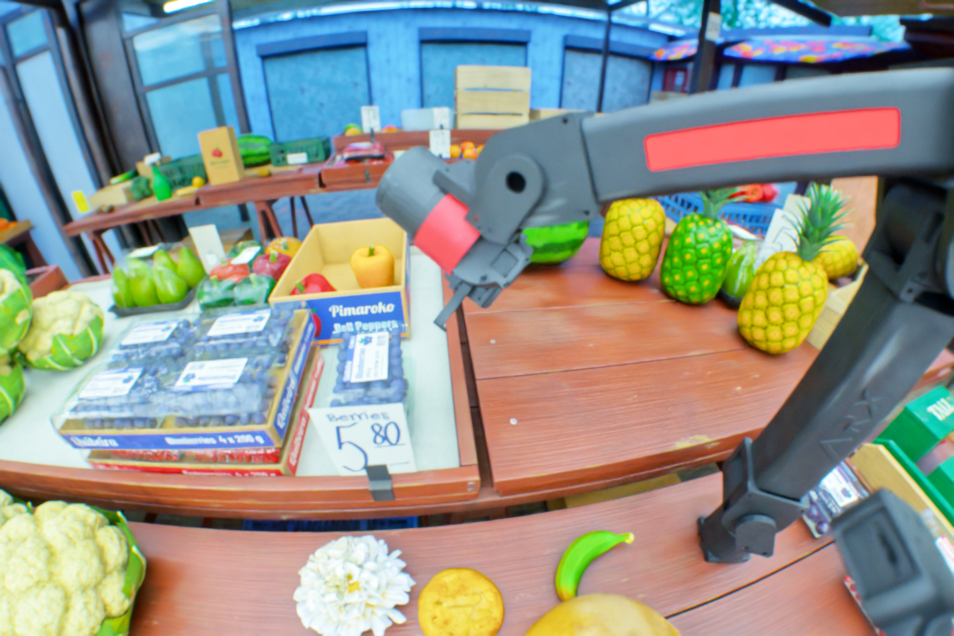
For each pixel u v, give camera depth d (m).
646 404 0.419
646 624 0.165
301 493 0.313
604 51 3.143
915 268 0.115
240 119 1.785
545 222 0.203
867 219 1.962
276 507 0.329
